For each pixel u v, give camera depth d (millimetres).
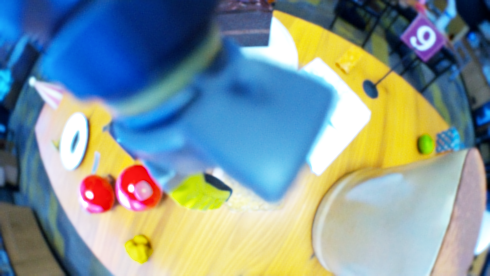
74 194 253
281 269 223
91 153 291
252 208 238
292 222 253
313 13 1500
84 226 228
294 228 249
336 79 321
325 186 271
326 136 289
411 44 168
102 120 318
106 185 228
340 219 176
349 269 114
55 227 718
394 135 297
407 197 91
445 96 1208
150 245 234
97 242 219
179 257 229
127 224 244
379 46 1380
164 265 221
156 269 216
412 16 1073
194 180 65
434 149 278
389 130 301
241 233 248
